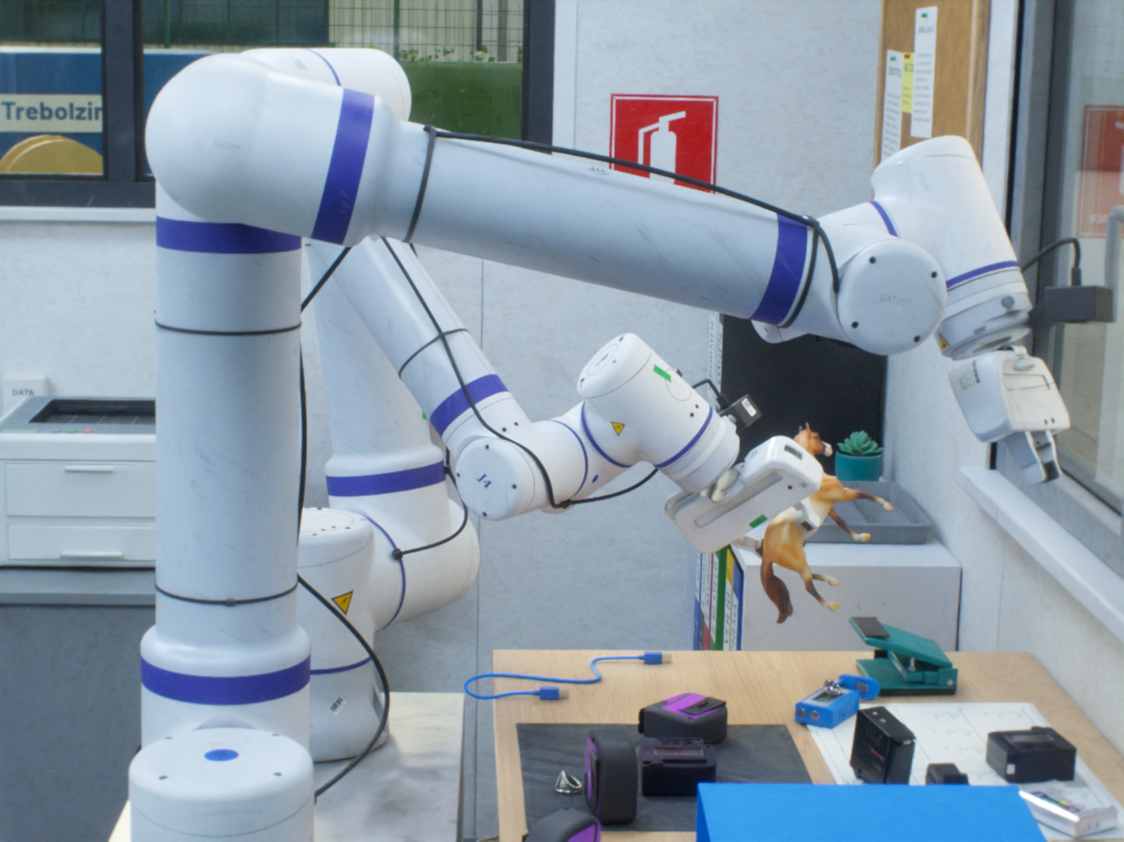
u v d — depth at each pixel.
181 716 1.828
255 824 1.670
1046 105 2.799
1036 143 2.809
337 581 2.479
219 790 1.660
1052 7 2.773
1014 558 2.787
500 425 2.348
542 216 1.661
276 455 1.814
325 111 1.620
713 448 2.410
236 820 1.663
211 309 1.763
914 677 2.502
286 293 1.794
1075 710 2.458
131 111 3.693
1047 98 2.798
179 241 1.762
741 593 3.251
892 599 3.073
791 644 3.079
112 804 3.333
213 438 1.786
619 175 1.698
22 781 3.318
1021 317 1.858
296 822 1.702
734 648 3.295
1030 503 2.749
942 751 2.307
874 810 1.936
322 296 2.611
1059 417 1.925
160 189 1.775
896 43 3.517
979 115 2.968
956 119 3.083
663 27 3.689
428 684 3.916
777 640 3.077
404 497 2.610
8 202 3.714
